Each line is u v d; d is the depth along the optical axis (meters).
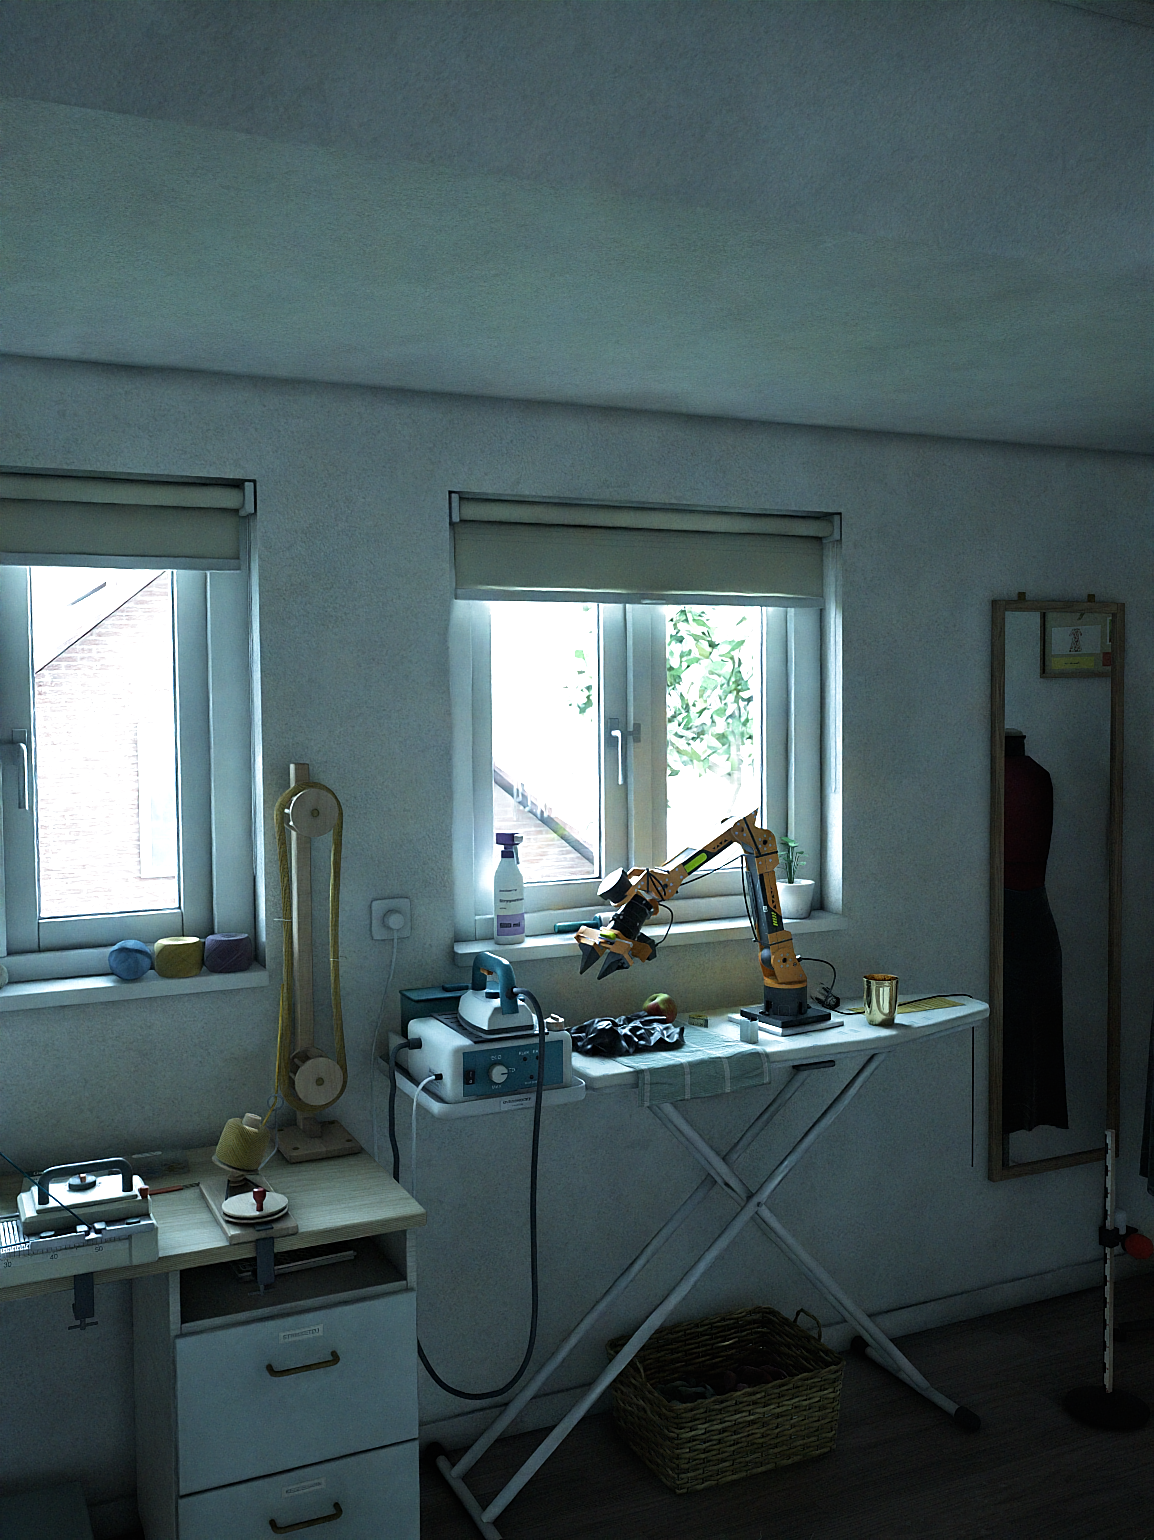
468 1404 3.032
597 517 3.079
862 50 1.725
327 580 2.825
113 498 2.649
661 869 2.939
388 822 2.901
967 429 3.376
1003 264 2.057
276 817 2.686
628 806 3.263
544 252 1.983
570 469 3.046
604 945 2.886
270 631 2.780
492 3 1.543
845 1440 3.037
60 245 1.934
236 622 2.835
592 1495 2.838
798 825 3.441
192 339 2.454
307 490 2.800
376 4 1.504
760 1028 2.996
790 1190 3.372
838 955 3.404
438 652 2.933
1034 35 1.788
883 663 3.426
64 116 1.502
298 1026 2.780
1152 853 3.843
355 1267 2.503
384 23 1.520
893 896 3.468
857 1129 3.450
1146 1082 3.868
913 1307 3.533
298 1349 2.350
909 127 1.821
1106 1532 2.700
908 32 1.729
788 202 1.839
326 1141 2.717
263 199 1.760
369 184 1.711
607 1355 3.063
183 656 2.824
